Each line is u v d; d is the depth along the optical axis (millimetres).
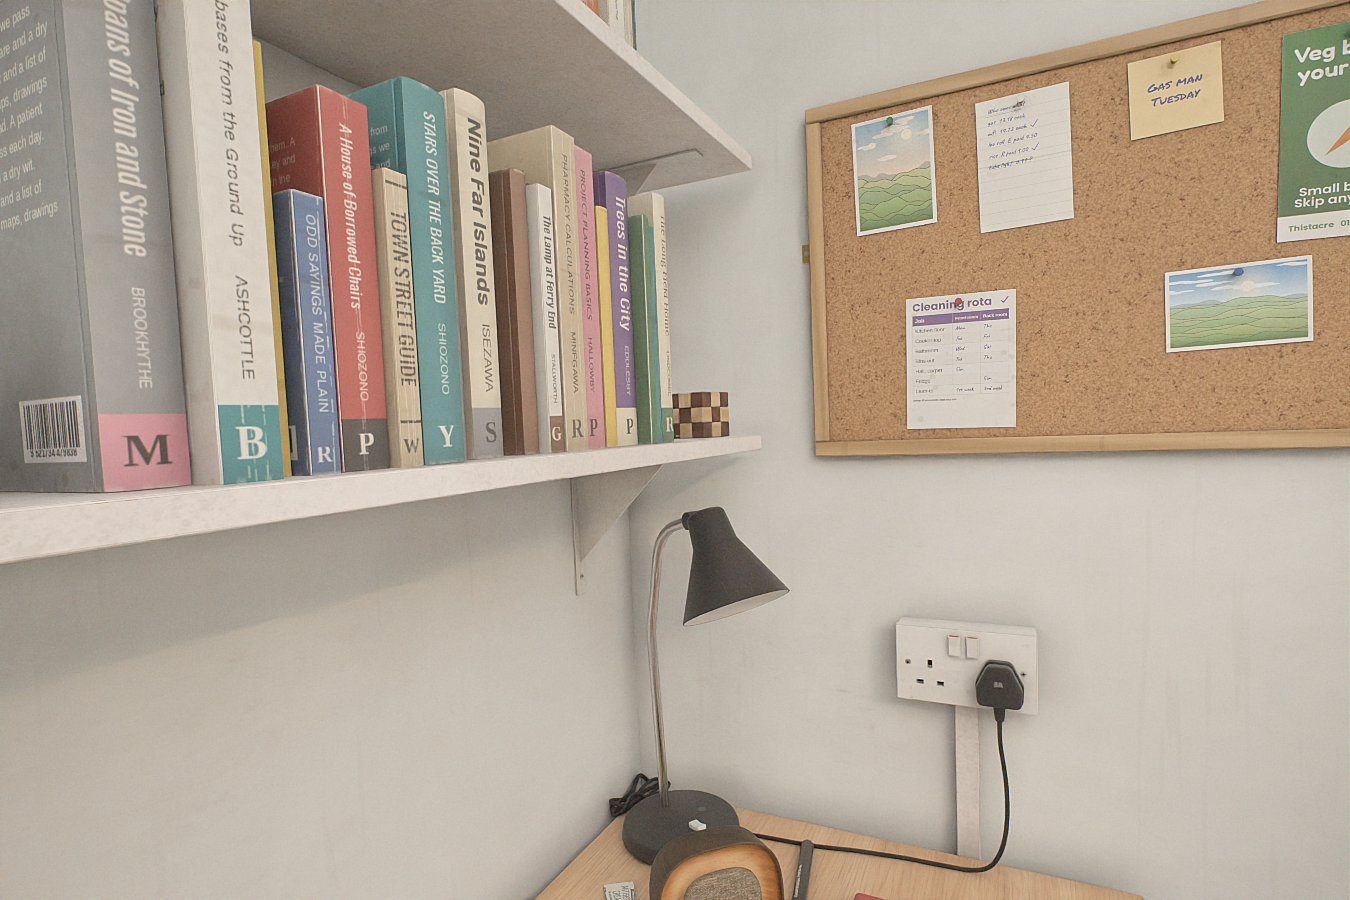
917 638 817
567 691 882
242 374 316
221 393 308
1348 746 681
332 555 587
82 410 287
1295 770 701
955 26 789
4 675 398
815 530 901
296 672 557
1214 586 720
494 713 762
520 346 511
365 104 415
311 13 506
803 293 886
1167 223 707
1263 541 700
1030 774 809
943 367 808
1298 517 686
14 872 401
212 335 305
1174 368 713
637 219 647
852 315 851
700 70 926
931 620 839
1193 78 688
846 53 843
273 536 542
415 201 408
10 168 299
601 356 606
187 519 280
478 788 739
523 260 512
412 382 403
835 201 850
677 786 1018
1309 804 698
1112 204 726
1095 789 781
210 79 305
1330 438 659
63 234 284
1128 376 731
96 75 281
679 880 662
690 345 960
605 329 606
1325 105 647
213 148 306
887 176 820
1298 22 652
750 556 765
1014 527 798
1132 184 718
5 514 230
